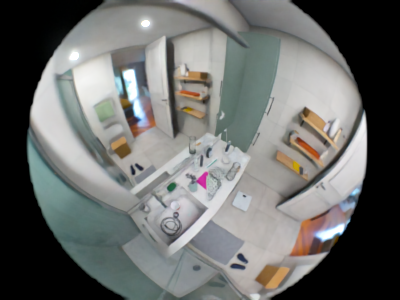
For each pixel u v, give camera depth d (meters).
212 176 0.868
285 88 0.707
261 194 1.471
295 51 0.328
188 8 0.085
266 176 1.521
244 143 1.102
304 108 0.629
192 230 0.535
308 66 0.318
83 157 0.207
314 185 0.553
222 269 0.537
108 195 0.361
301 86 0.534
